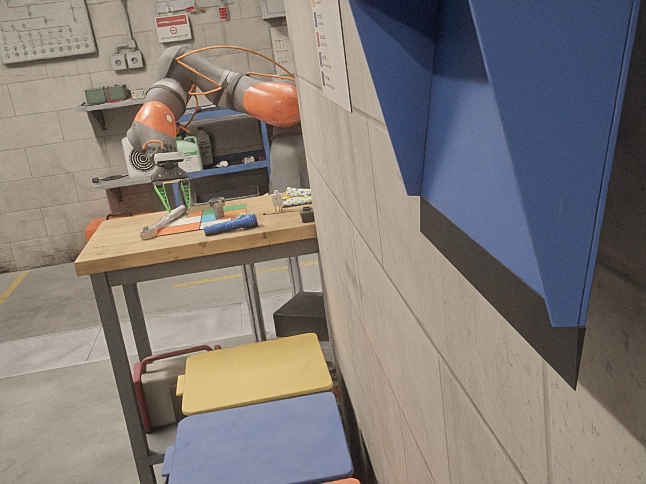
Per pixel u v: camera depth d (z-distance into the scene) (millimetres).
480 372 548
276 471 1364
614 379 329
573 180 241
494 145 342
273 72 4623
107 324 1952
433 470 810
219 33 4515
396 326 897
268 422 1537
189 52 2570
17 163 4589
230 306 3633
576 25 227
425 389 777
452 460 701
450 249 413
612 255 311
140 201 4754
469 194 377
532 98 232
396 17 440
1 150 4555
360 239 1094
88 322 3697
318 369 1739
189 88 2630
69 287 4300
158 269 1936
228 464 1408
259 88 2518
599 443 357
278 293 3727
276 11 4232
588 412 363
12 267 4775
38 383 3080
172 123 2311
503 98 231
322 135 1389
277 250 1963
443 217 423
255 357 1851
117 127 4601
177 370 2202
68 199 4693
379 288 985
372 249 989
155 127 2263
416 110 457
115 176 4611
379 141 806
